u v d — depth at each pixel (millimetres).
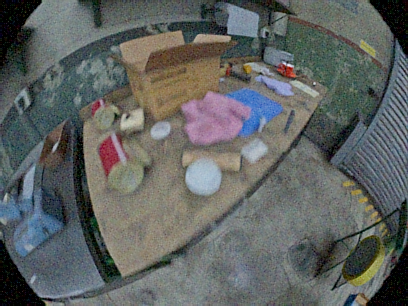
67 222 208
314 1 454
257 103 529
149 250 209
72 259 147
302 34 900
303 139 1571
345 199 969
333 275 478
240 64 944
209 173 314
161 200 280
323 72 990
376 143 677
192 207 272
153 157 355
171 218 256
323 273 542
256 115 472
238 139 397
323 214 923
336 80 904
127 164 252
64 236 179
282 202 1059
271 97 582
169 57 293
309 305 352
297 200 1056
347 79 777
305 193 1092
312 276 563
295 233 863
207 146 380
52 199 191
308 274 590
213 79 500
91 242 212
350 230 722
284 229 902
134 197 281
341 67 765
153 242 221
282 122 458
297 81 805
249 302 534
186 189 299
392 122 388
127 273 169
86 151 369
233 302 550
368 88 582
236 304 535
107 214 247
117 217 246
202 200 282
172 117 467
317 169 1261
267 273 683
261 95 580
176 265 757
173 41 490
